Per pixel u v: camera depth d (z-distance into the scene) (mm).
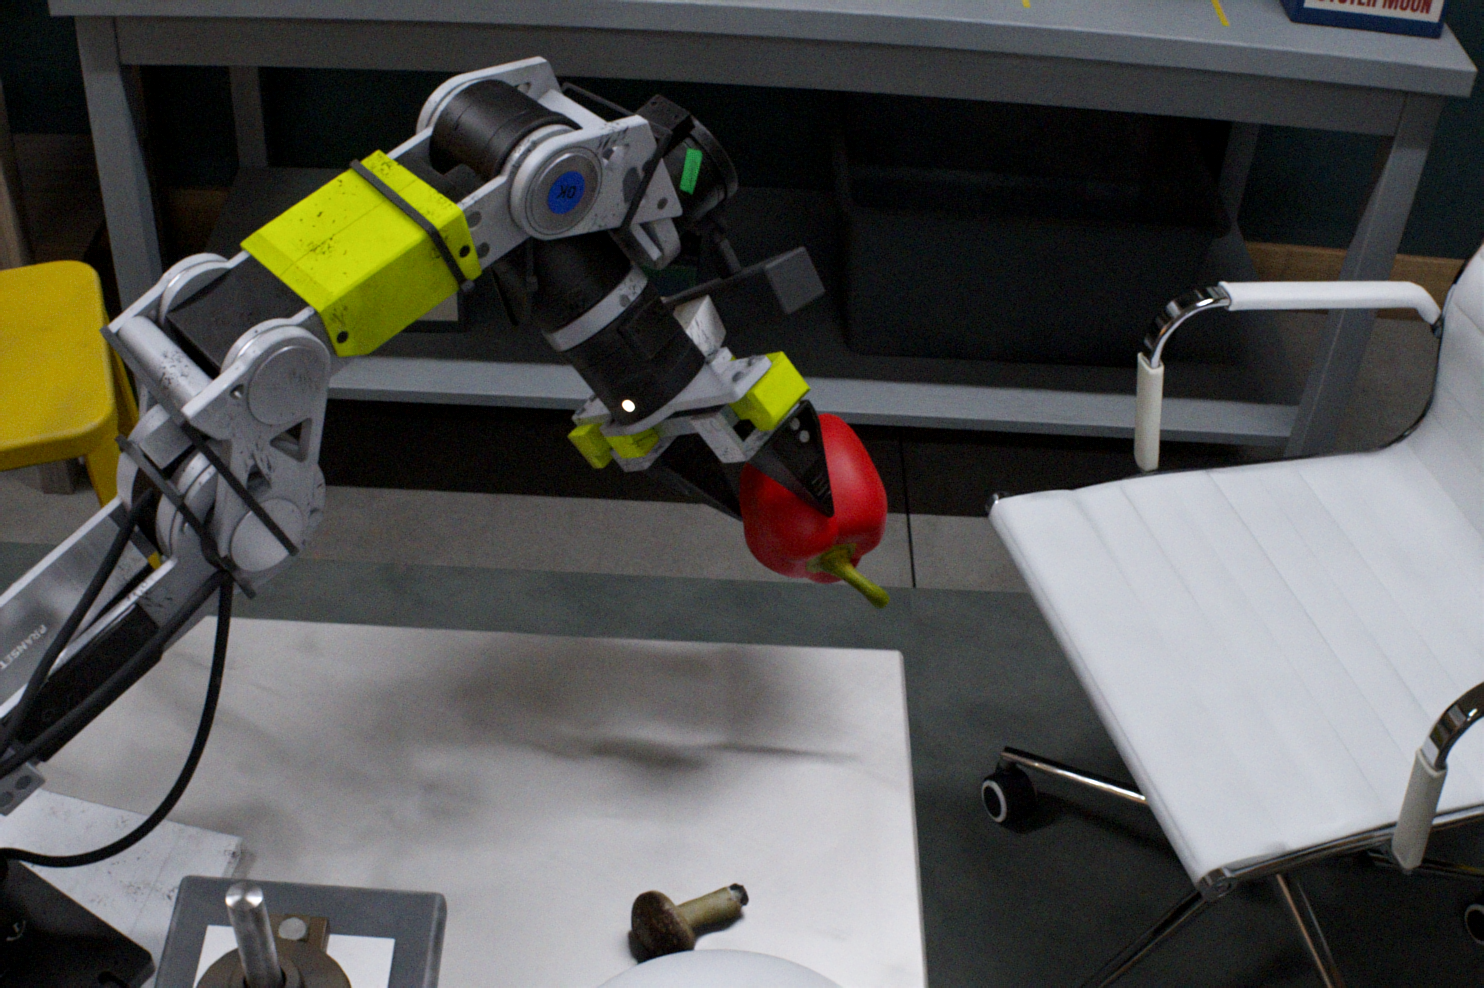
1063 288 2269
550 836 914
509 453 2470
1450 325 1710
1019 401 2301
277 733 952
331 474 2414
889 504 2439
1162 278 2257
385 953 619
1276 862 1401
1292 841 1411
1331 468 1788
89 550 767
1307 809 1433
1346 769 1466
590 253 846
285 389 728
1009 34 1844
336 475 2413
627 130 789
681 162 859
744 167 2710
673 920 844
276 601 2226
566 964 856
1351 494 1758
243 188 2575
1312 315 2859
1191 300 1645
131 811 892
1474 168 2690
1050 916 1939
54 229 2384
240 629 1008
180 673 980
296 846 897
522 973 850
